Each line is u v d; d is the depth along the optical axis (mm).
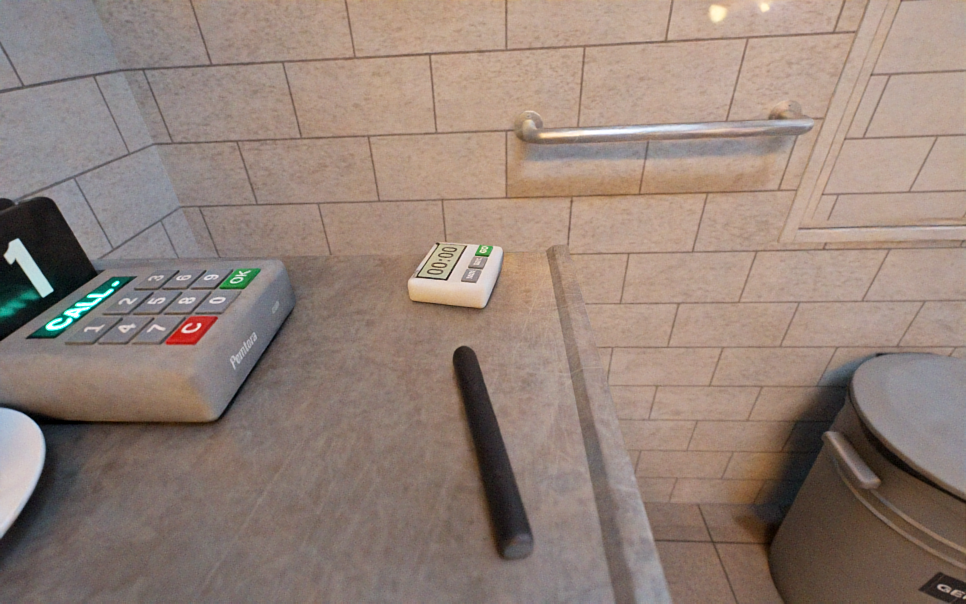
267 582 191
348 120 664
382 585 188
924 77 589
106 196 616
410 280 358
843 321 812
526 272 399
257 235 782
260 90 648
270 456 246
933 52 573
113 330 267
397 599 183
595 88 621
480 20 584
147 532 212
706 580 994
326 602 183
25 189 511
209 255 811
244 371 287
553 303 356
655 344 866
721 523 1099
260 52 620
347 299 376
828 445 749
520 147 672
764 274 768
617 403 962
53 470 245
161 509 222
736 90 613
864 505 719
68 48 564
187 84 649
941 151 638
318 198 737
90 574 197
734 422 974
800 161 660
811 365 873
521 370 293
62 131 555
